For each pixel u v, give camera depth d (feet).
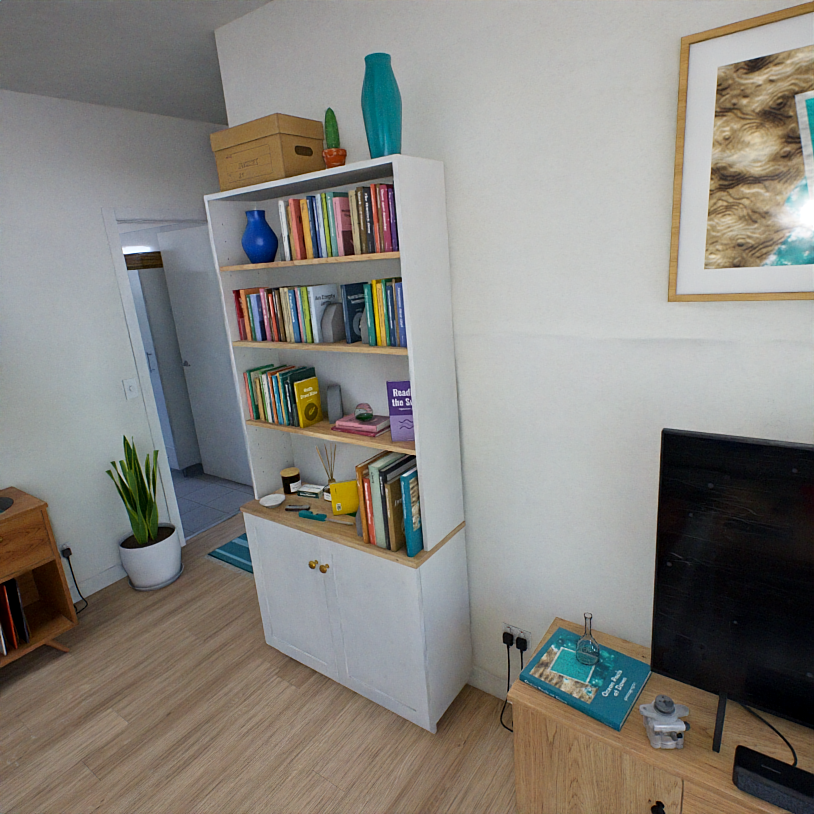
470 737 6.500
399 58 5.522
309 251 5.935
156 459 9.851
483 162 5.295
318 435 6.512
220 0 6.144
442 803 5.757
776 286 4.123
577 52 4.568
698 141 4.169
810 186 3.857
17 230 8.675
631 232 4.690
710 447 4.075
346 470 7.472
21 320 8.831
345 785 6.041
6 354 8.707
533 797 5.243
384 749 6.438
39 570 8.818
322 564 6.726
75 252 9.388
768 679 4.280
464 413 6.212
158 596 9.864
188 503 13.698
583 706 4.749
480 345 5.854
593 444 5.402
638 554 5.433
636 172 4.547
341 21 5.799
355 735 6.658
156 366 14.360
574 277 5.076
